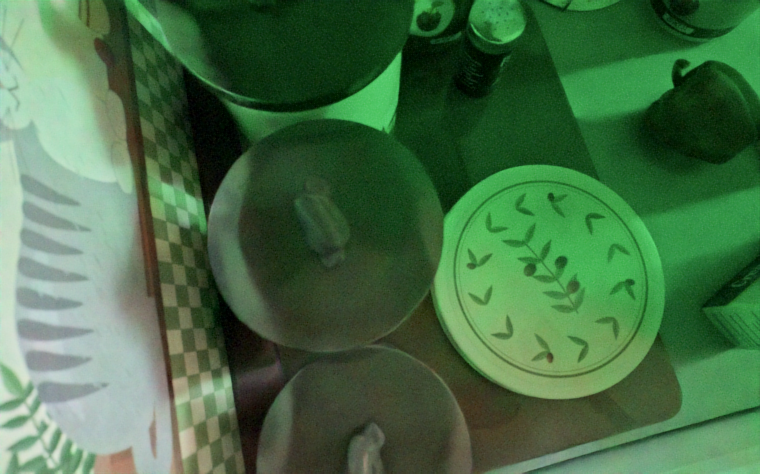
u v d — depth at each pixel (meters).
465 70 0.386
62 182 0.213
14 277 0.175
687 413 0.359
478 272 0.358
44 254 0.191
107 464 0.195
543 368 0.340
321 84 0.239
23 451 0.161
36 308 0.181
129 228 0.254
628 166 0.413
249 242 0.239
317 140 0.255
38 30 0.226
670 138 0.388
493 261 0.361
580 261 0.361
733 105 0.350
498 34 0.335
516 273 0.358
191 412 0.265
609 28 0.450
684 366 0.368
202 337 0.301
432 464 0.236
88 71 0.256
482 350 0.343
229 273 0.238
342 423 0.240
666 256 0.391
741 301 0.340
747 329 0.345
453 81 0.421
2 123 0.189
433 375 0.251
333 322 0.230
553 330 0.347
